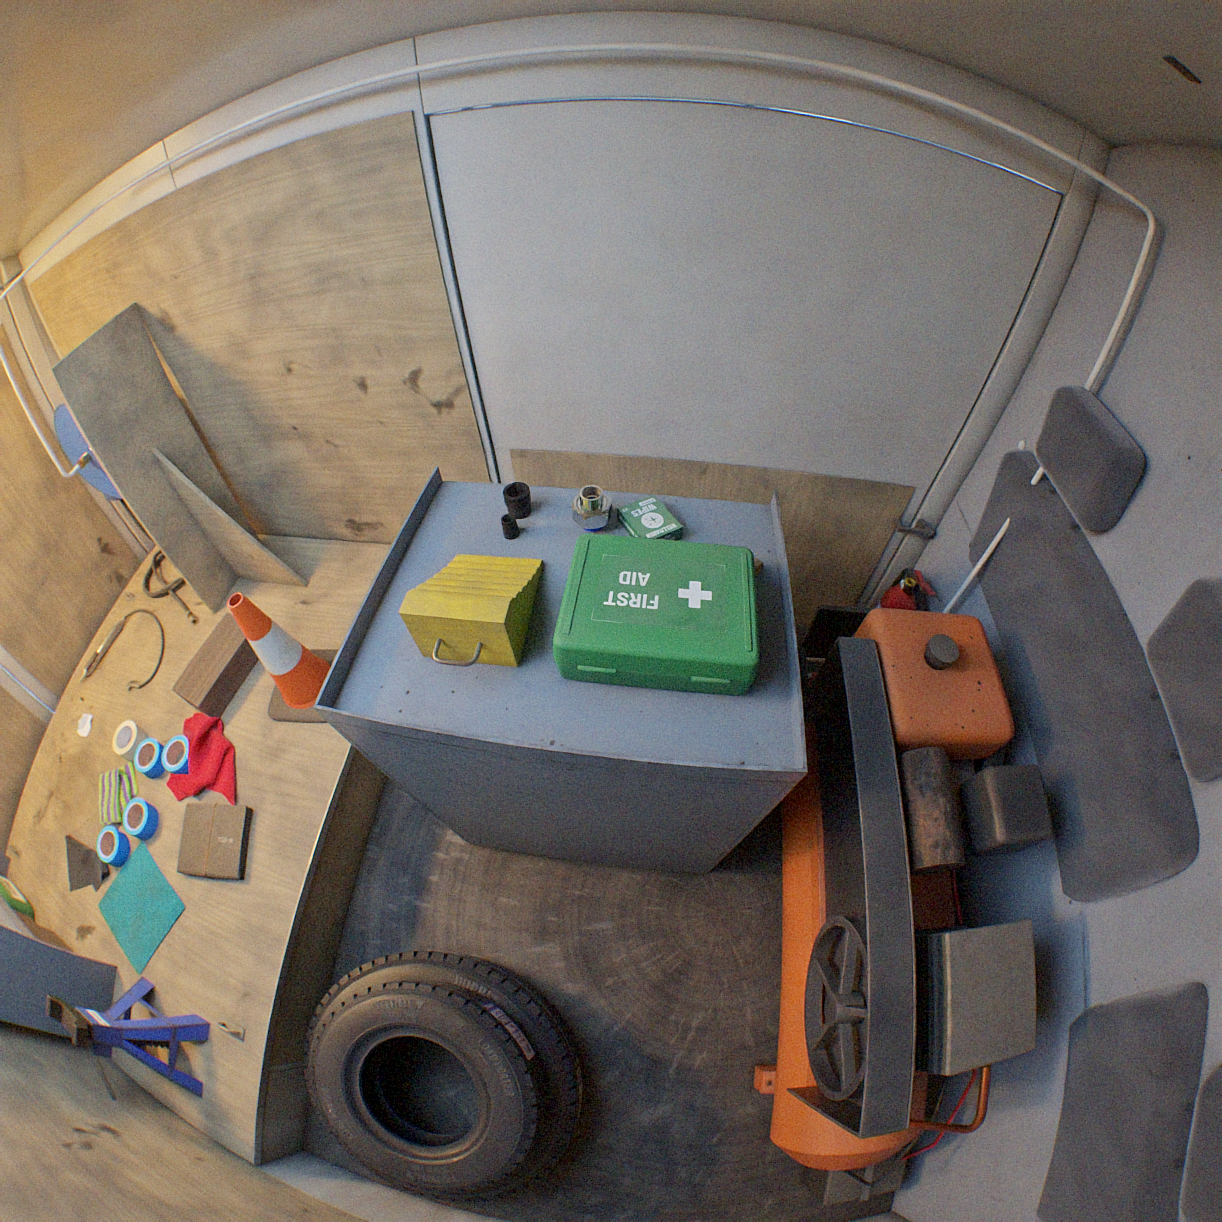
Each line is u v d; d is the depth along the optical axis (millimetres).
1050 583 774
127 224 718
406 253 880
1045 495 815
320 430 1291
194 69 367
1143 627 573
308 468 1414
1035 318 805
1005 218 673
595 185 774
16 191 312
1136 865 447
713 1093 861
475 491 961
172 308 945
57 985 433
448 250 885
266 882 934
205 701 1141
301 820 1046
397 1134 637
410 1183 493
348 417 1248
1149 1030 262
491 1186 574
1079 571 698
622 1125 808
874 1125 356
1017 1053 382
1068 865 628
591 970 1073
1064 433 690
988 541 1031
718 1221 597
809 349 994
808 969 722
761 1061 909
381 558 1604
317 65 541
